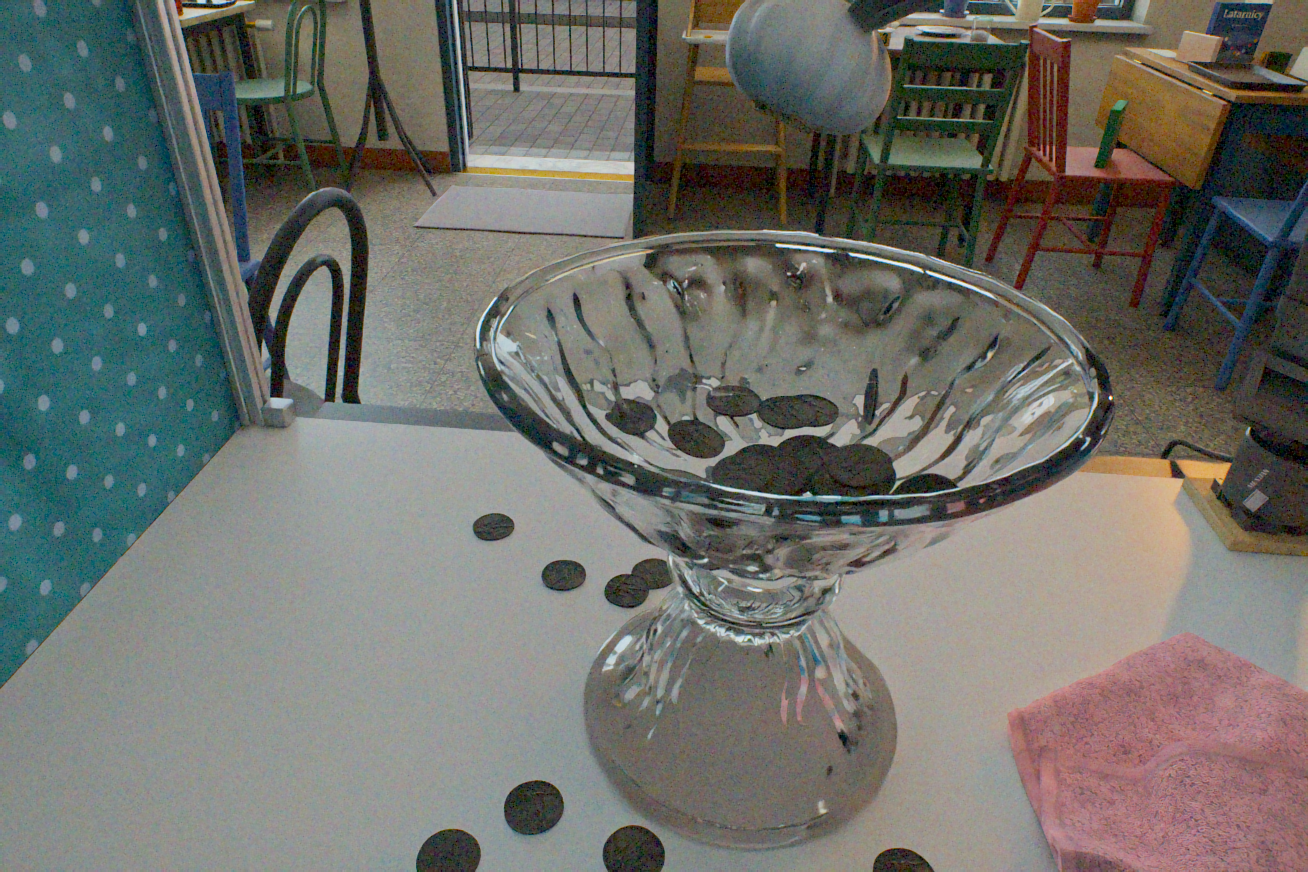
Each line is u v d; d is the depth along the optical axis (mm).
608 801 432
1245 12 2997
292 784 435
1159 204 2915
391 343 2704
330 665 501
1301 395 550
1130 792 432
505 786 438
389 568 572
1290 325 535
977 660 518
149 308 587
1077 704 473
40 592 507
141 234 574
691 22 3463
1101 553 605
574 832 418
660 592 560
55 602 519
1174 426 2408
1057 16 3824
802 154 4084
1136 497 663
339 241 3436
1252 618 555
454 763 448
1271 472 595
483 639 521
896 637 532
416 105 4101
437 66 4000
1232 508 628
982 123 2814
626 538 605
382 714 473
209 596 546
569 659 510
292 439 699
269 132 4158
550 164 4439
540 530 610
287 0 3898
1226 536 613
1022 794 442
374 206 3807
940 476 337
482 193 3987
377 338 2730
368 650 512
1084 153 3118
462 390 2469
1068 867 384
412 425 721
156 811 421
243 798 428
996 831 424
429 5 3864
